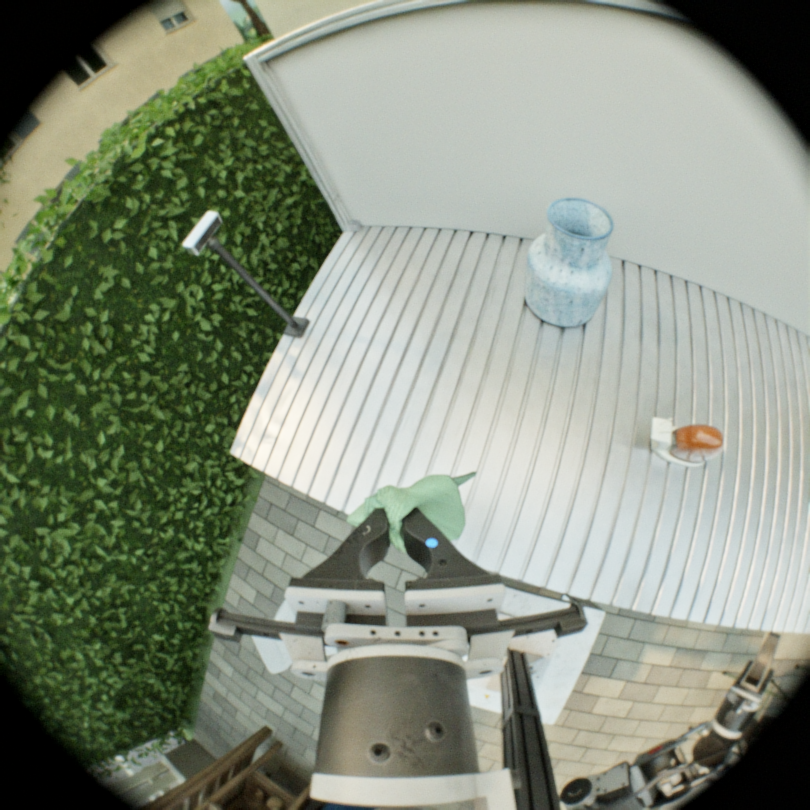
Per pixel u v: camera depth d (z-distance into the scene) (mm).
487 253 723
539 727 340
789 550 304
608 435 518
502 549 509
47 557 594
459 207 696
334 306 790
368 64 373
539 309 601
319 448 666
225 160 849
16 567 457
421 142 540
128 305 805
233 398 1357
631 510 463
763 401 419
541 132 421
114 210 623
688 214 408
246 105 844
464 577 120
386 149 582
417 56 341
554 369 599
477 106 416
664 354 527
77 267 584
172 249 849
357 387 690
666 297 560
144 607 1025
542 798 177
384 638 94
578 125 372
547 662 640
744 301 483
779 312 424
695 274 524
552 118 383
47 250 471
